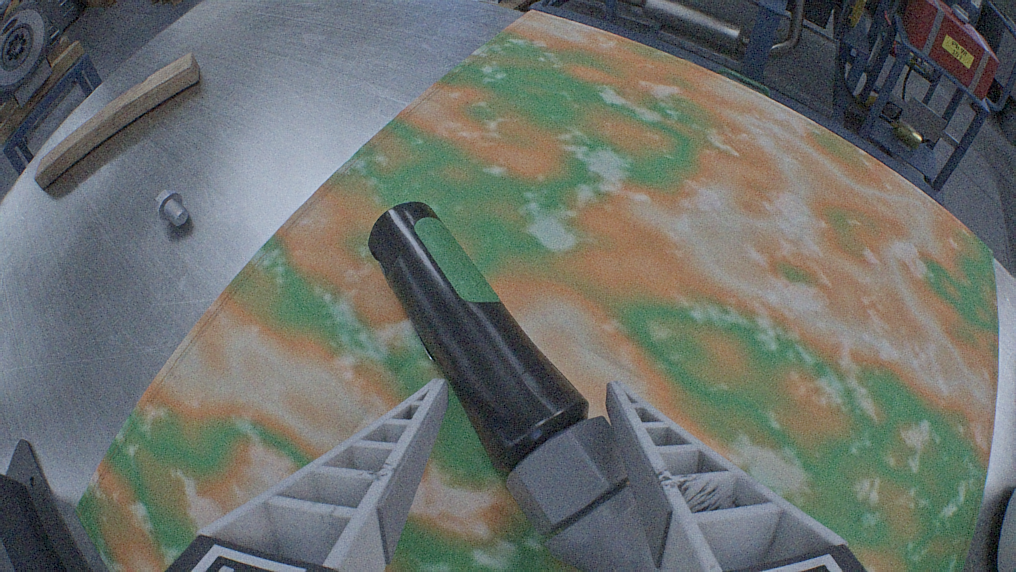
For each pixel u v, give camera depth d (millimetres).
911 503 144
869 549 138
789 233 222
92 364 194
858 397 175
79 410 180
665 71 291
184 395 186
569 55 300
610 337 197
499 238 224
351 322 204
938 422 161
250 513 74
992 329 182
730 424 175
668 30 1430
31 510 136
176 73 304
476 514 163
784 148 254
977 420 156
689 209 230
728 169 244
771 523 74
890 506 146
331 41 330
